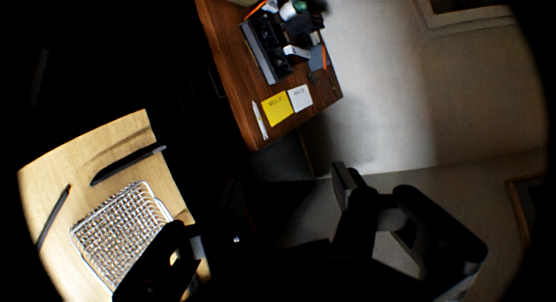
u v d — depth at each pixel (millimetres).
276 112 725
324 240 86
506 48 608
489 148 819
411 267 554
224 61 594
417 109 977
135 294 62
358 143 1209
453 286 53
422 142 1017
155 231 300
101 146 255
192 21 1377
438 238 70
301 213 1110
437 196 801
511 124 711
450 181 844
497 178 678
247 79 651
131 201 280
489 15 493
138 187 292
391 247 672
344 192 116
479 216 577
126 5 988
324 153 1343
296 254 80
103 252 228
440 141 963
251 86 660
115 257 241
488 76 718
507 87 672
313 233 921
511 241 400
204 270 349
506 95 688
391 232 107
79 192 219
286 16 814
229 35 615
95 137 248
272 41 700
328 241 85
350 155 1260
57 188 193
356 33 993
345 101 1161
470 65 755
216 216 109
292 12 791
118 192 267
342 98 1163
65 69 729
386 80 1009
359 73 1066
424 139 1006
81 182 224
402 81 969
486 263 405
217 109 741
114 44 953
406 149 1076
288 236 960
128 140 289
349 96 1139
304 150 1230
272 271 74
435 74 869
